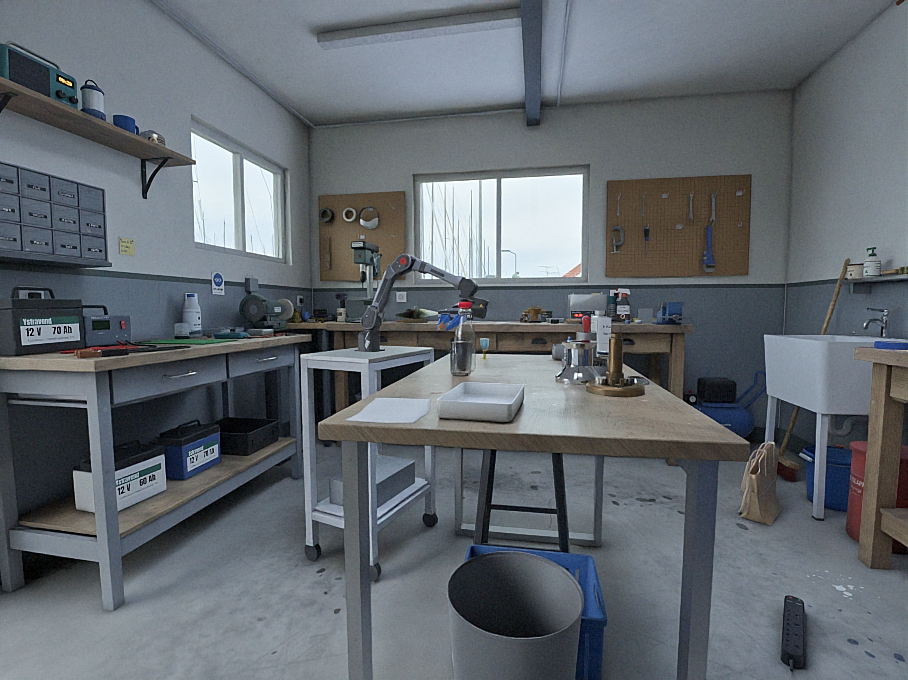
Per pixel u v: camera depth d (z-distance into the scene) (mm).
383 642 1282
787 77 2830
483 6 2183
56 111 1556
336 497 1712
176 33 2270
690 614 692
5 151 1529
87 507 1578
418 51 2574
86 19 1800
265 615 1394
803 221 2877
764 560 1685
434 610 1422
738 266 3102
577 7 2187
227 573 1618
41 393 1401
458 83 2949
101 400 1363
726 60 2646
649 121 3163
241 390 2840
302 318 3273
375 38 2357
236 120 2754
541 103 3240
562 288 3357
